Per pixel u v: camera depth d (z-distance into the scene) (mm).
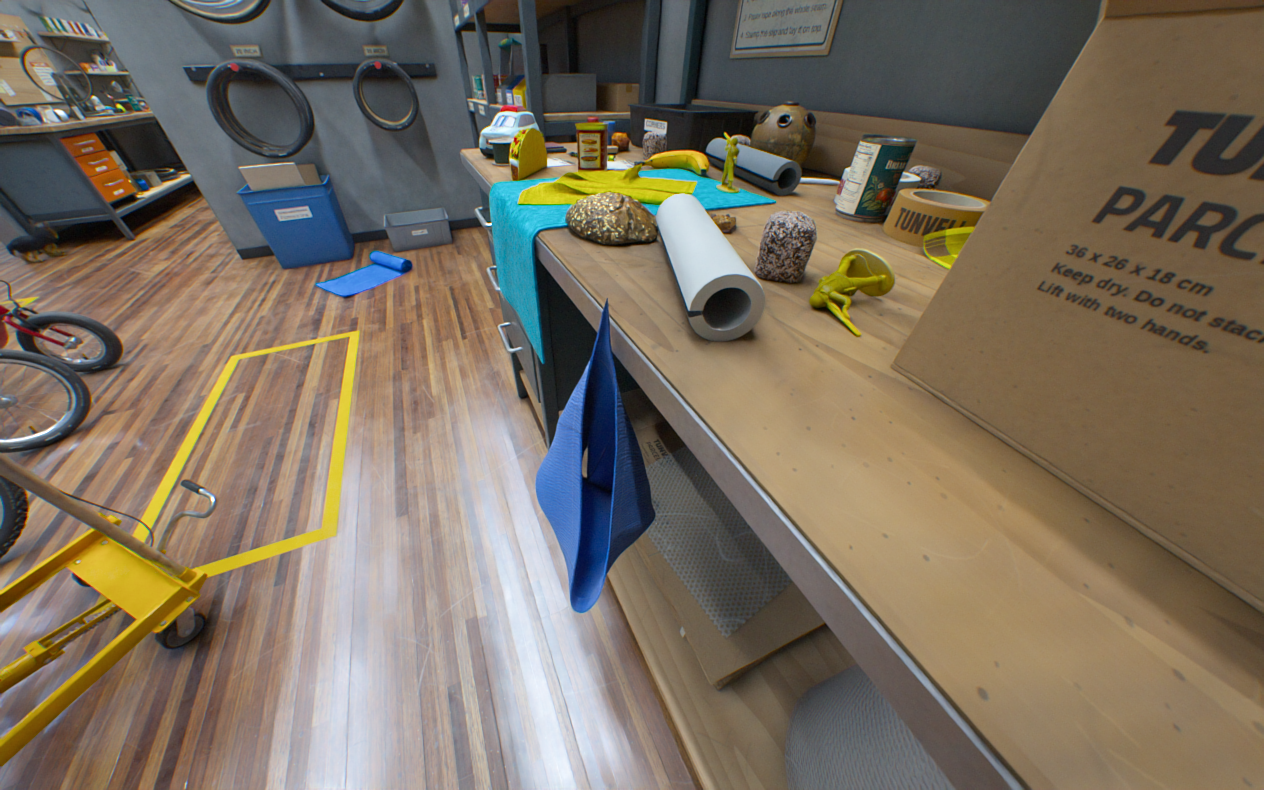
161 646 857
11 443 1260
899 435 205
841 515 167
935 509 169
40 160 2651
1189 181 128
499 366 1735
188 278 2491
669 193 556
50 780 677
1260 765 101
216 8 1867
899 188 529
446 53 2530
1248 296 122
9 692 777
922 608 136
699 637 706
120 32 1914
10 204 2694
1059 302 168
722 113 833
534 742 749
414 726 764
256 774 698
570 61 1726
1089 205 152
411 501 1184
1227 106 117
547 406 987
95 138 2986
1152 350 145
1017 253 178
